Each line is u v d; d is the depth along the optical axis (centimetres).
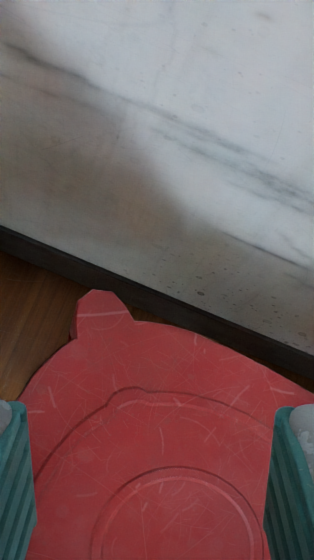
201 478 49.5
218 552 48.3
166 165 63.0
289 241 67.7
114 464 48.9
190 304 94.0
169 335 52.1
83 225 82.5
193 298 91.5
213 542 48.4
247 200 63.5
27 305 98.5
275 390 52.3
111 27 47.9
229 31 44.1
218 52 46.4
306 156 53.8
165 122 56.7
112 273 93.2
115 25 47.5
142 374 51.1
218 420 51.1
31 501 11.5
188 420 50.7
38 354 96.8
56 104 60.0
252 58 45.8
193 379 51.7
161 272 87.2
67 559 46.3
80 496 47.8
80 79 55.2
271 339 94.5
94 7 46.5
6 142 69.9
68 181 73.2
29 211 84.6
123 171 66.9
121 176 68.0
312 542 8.5
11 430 10.4
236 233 70.3
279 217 64.1
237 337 97.1
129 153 63.4
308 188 57.9
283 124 51.2
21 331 97.3
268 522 11.3
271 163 56.6
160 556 47.5
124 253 85.9
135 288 93.8
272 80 47.1
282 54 44.3
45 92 58.8
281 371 102.4
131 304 100.7
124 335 51.7
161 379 51.2
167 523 48.3
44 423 48.8
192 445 50.2
